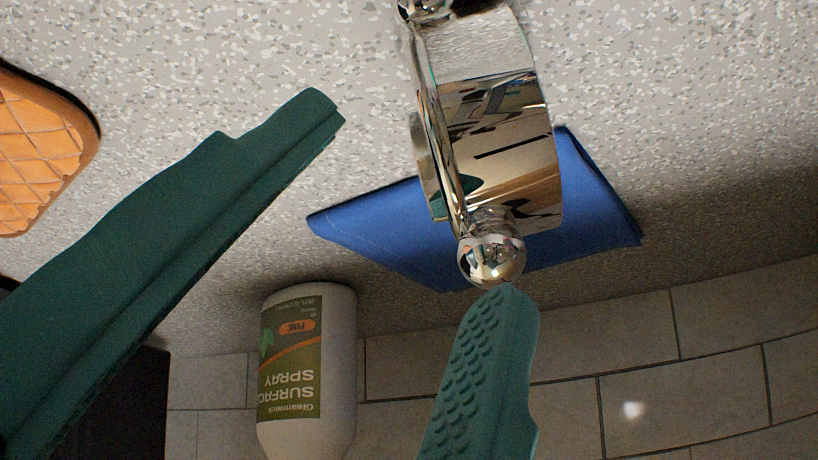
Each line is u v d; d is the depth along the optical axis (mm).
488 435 95
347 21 195
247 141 95
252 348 623
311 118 111
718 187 309
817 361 387
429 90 150
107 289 62
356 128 255
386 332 565
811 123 245
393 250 365
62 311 56
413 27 162
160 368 566
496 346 114
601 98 237
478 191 156
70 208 313
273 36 200
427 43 157
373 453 533
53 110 213
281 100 235
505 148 150
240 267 402
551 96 236
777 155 275
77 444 441
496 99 148
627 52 209
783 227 365
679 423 427
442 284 421
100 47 196
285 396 396
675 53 208
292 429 383
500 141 150
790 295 421
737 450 395
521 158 151
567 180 288
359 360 578
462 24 159
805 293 414
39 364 51
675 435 425
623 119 250
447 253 373
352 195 311
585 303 501
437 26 161
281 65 215
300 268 406
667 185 307
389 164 283
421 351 554
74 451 435
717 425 412
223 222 82
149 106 232
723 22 189
